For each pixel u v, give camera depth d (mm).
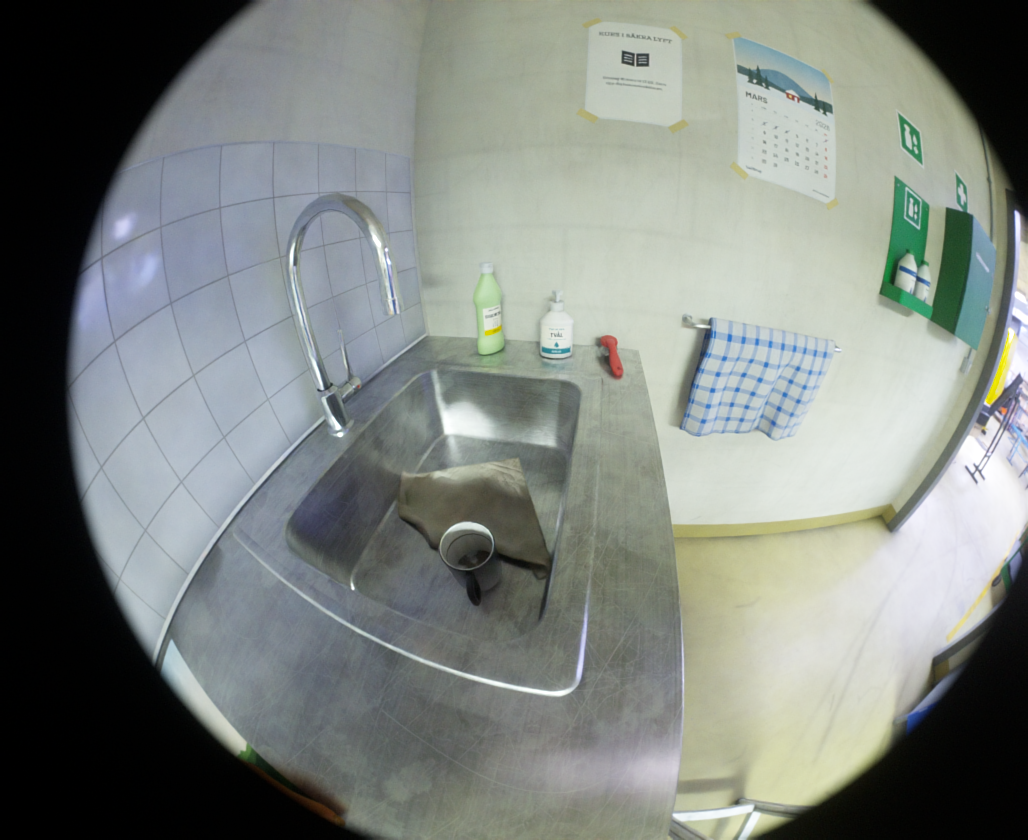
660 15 276
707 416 707
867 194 386
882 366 617
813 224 491
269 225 251
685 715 491
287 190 258
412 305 696
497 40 364
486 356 667
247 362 264
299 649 125
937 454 652
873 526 961
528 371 603
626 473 372
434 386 619
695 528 1129
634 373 612
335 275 422
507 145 529
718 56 318
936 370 538
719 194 519
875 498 937
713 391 680
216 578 132
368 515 415
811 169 417
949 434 579
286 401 346
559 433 635
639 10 276
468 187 590
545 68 411
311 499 299
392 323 624
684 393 799
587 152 521
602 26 324
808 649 564
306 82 173
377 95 342
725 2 191
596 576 249
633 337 738
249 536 205
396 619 188
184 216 101
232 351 235
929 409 624
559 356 659
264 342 293
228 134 105
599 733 115
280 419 334
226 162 128
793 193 467
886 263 458
